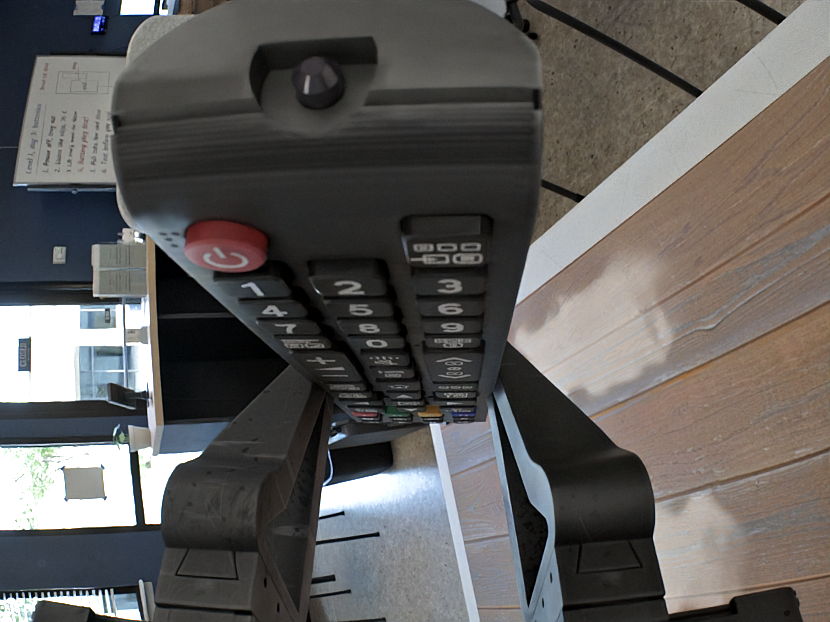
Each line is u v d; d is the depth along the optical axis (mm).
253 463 129
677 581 399
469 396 159
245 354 2856
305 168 63
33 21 4783
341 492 3251
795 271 327
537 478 123
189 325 2426
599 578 108
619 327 459
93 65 4346
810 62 307
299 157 63
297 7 64
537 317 548
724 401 373
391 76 60
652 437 428
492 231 72
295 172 64
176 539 113
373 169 63
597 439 133
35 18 4803
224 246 70
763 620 99
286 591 131
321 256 79
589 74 1552
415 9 62
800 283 324
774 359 340
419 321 105
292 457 136
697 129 389
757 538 343
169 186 65
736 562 356
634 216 443
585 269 492
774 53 329
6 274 3947
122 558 3589
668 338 416
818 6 297
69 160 3986
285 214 68
